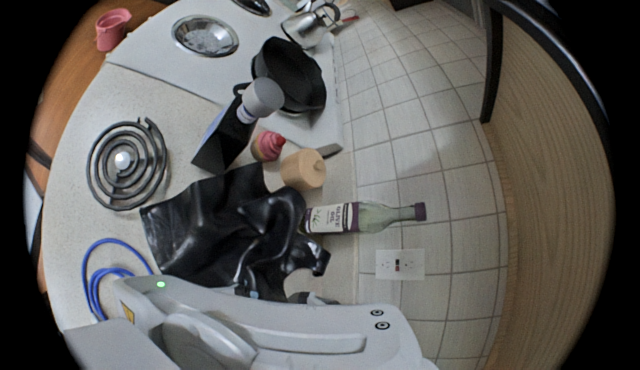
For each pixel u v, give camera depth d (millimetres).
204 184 186
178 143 200
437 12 305
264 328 64
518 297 116
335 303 313
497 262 187
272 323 70
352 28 612
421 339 236
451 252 261
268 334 62
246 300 93
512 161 170
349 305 94
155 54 135
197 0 161
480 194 241
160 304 57
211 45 259
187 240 170
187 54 192
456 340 185
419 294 278
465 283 222
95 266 63
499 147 213
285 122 406
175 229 171
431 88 337
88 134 63
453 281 240
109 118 93
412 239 321
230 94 283
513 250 165
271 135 295
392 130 400
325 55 561
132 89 118
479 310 180
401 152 375
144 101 142
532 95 64
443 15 291
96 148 80
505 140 180
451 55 292
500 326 127
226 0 236
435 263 276
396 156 382
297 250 351
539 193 97
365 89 483
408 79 386
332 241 429
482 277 201
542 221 89
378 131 427
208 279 206
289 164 349
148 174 158
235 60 290
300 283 360
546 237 76
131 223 129
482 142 246
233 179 275
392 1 391
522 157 133
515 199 176
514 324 94
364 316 78
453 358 167
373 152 426
